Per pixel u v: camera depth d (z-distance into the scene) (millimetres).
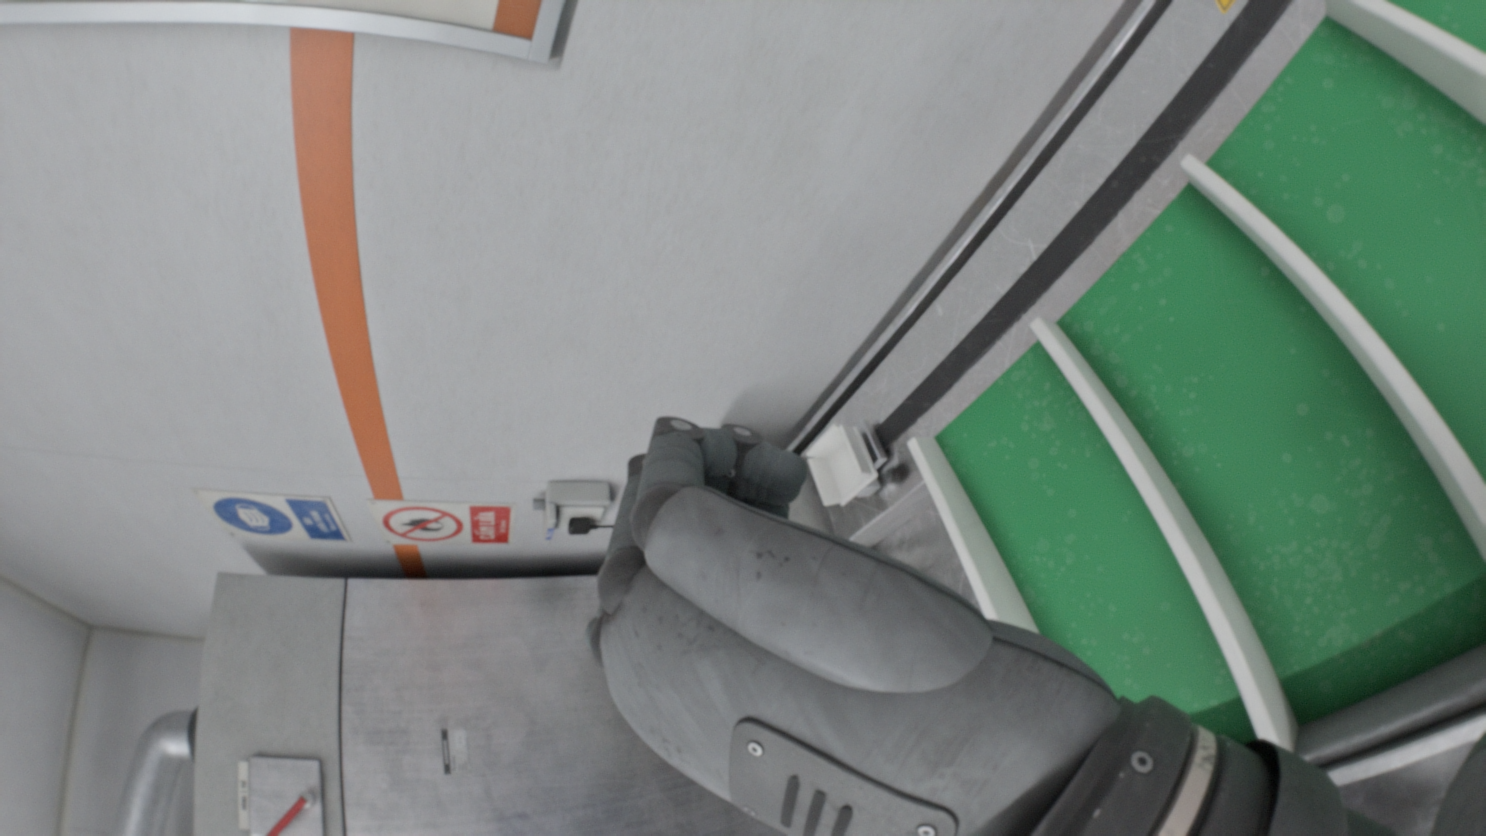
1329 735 153
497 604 935
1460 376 121
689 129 416
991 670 63
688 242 521
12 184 164
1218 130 256
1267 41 205
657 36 340
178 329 370
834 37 370
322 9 223
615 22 322
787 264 582
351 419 577
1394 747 110
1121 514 325
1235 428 252
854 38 374
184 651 1046
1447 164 112
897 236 585
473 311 510
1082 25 380
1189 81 267
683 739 85
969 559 402
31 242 207
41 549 515
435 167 370
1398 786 132
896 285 658
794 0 337
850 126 449
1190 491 280
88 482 457
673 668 82
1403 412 143
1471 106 89
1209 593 227
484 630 890
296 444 579
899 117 450
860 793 63
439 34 273
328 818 539
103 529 554
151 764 621
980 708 60
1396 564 151
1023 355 401
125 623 904
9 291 217
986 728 58
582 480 861
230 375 447
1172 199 279
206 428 491
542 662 904
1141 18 304
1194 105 267
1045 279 404
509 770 746
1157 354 301
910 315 588
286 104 273
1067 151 379
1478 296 108
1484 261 103
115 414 401
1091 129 355
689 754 86
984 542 423
